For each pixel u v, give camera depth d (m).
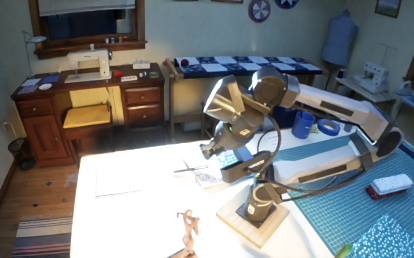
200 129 2.495
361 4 2.206
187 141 2.344
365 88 2.076
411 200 0.607
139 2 1.796
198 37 2.151
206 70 1.878
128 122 1.862
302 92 0.371
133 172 0.691
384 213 0.570
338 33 2.269
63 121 1.724
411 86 1.803
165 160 0.757
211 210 0.595
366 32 2.234
